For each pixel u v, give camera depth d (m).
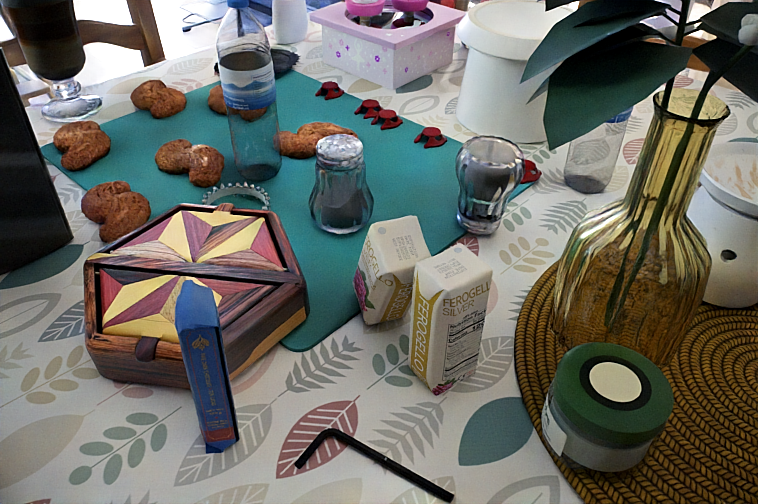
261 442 0.408
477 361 0.439
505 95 0.690
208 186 0.631
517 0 0.740
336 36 0.845
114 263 0.477
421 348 0.421
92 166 0.660
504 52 0.651
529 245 0.572
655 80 0.303
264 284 0.457
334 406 0.431
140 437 0.408
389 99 0.801
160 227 0.508
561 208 0.618
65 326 0.485
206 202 0.587
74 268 0.539
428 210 0.605
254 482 0.386
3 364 0.453
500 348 0.474
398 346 0.475
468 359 0.429
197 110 0.761
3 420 0.416
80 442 0.404
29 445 0.401
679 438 0.409
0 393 0.433
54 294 0.513
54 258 0.549
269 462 0.397
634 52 0.337
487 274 0.390
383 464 0.397
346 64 0.858
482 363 0.463
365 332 0.485
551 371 0.451
